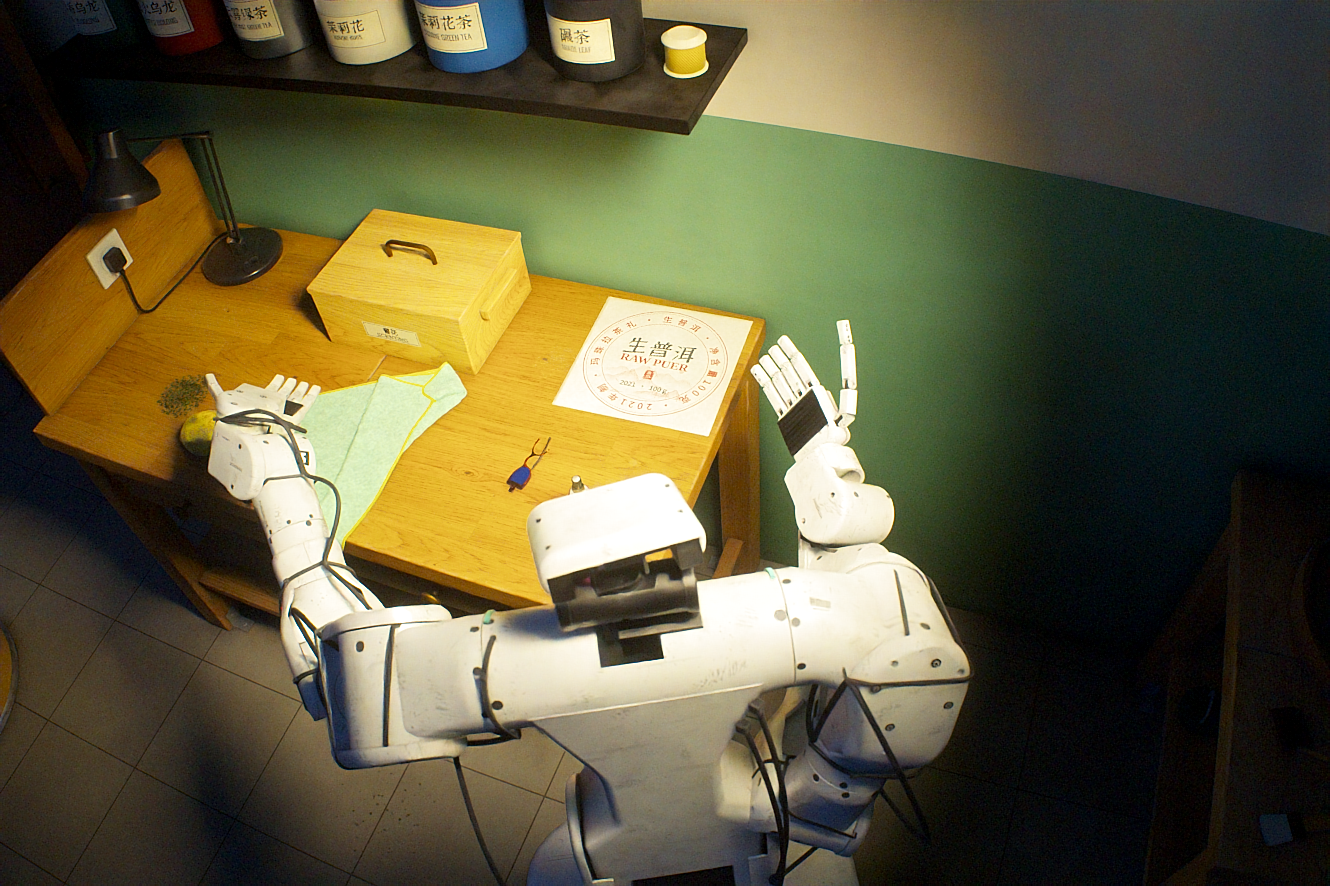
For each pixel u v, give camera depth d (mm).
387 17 1268
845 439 1252
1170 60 1091
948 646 799
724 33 1276
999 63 1187
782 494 2059
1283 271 1239
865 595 851
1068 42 1129
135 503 1875
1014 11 1126
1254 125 1106
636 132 1485
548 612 829
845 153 1381
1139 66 1114
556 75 1237
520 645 803
